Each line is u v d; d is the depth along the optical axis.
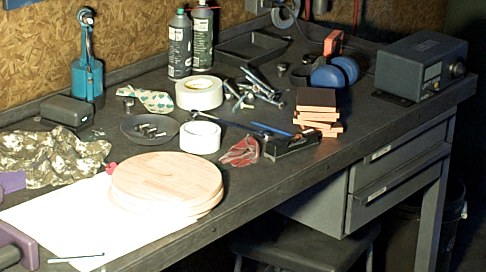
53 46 2.859
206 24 3.103
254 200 2.513
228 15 3.376
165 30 3.176
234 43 3.302
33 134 2.683
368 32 4.044
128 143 2.728
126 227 2.357
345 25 3.908
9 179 2.536
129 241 2.306
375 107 2.978
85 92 2.864
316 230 3.337
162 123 2.793
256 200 2.519
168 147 2.716
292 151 2.694
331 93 2.843
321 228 3.016
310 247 3.250
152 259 2.288
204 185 2.426
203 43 3.125
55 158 2.595
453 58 3.066
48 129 2.784
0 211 2.405
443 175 3.341
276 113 2.920
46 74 2.871
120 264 2.230
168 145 2.726
